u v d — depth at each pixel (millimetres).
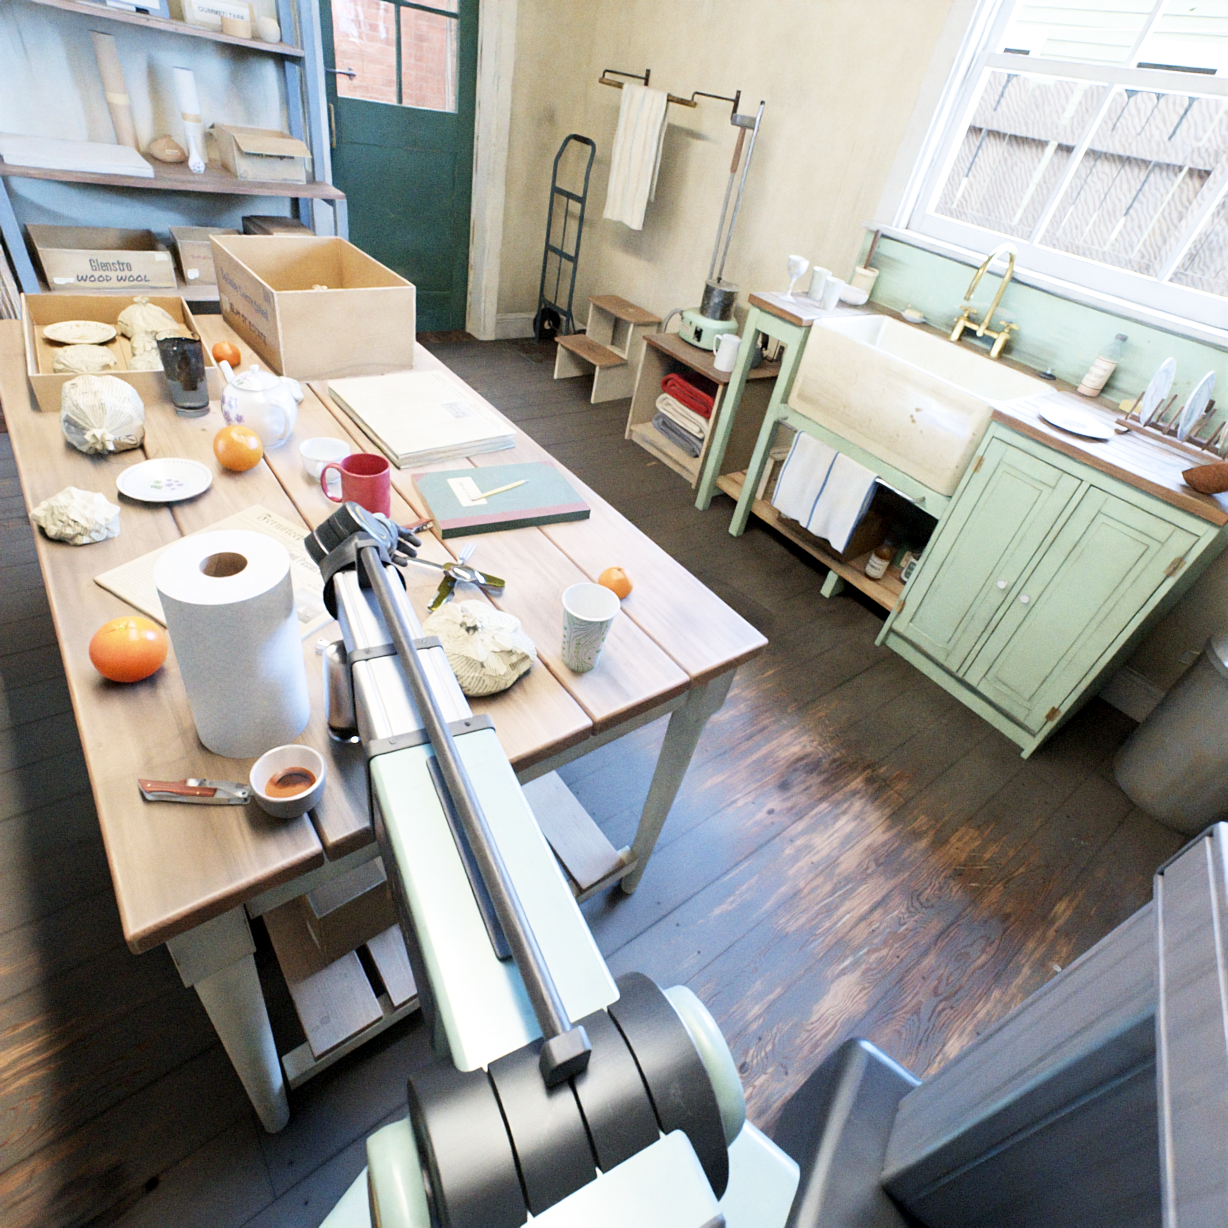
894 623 2424
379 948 1231
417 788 467
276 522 1133
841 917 1640
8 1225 1039
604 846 1469
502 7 3279
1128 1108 322
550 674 985
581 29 3560
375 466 1197
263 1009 920
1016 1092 360
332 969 1191
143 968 1310
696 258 3463
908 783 2010
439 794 462
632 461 3305
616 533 1302
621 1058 340
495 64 3409
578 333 4085
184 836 710
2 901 1362
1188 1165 228
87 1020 1236
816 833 1817
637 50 3412
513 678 926
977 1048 430
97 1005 1255
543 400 3681
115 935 1346
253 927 1398
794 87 2824
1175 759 1983
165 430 1311
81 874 1423
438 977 369
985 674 2211
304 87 2796
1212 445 1931
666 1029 354
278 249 1756
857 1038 541
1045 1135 359
